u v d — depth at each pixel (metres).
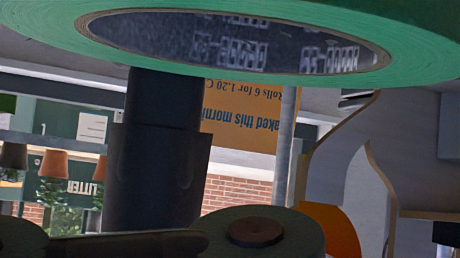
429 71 0.281
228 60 0.313
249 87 3.347
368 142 0.386
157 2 0.232
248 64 0.312
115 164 0.399
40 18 0.267
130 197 0.393
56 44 0.304
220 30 0.314
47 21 0.269
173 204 0.394
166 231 0.091
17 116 5.460
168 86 0.400
